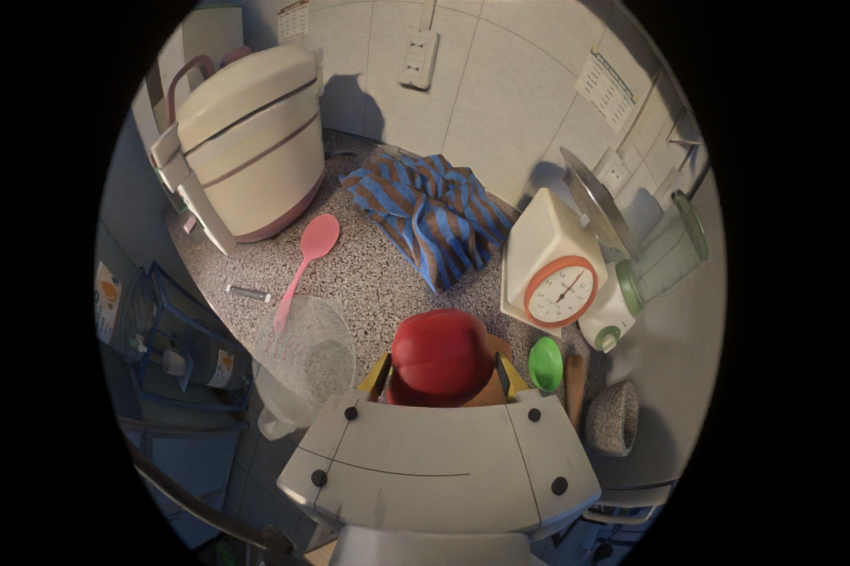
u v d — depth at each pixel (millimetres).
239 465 536
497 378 243
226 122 101
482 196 399
